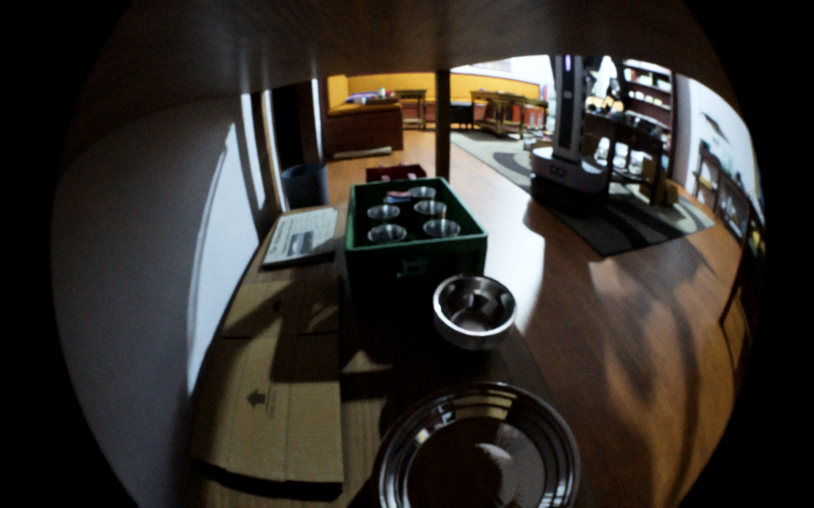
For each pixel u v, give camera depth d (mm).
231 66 251
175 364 350
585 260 930
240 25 129
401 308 531
